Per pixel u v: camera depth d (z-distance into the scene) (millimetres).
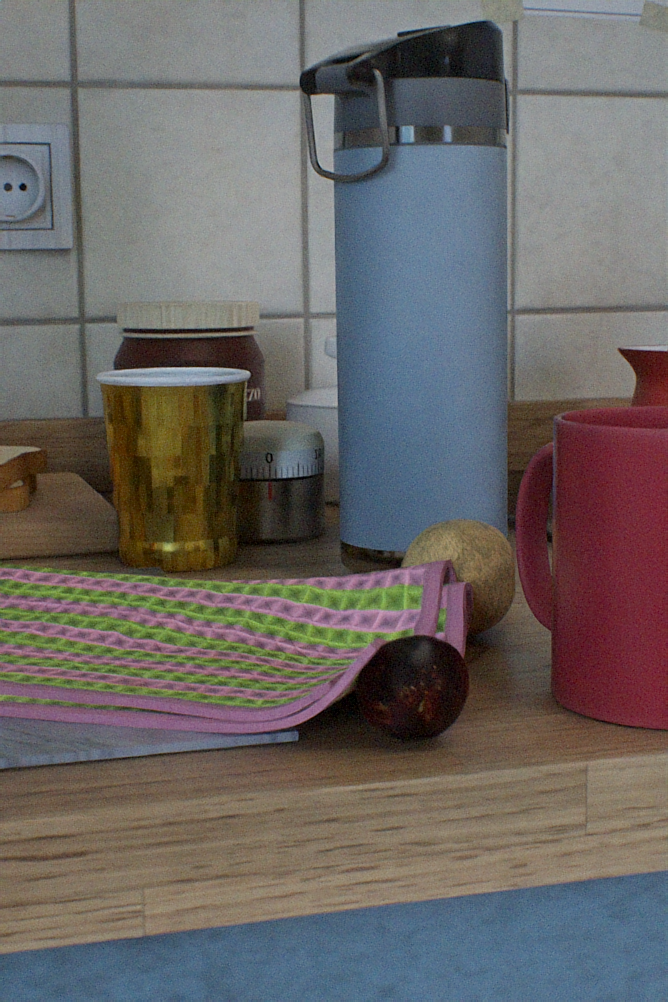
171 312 917
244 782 449
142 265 1022
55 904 426
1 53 979
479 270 684
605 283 1112
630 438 483
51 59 988
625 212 1108
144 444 743
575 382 1117
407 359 683
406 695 468
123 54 999
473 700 530
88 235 1010
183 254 1028
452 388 685
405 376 684
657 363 940
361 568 710
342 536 725
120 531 773
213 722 485
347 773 456
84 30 991
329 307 1060
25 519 807
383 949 499
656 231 1117
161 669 538
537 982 516
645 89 1099
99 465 1017
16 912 423
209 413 743
